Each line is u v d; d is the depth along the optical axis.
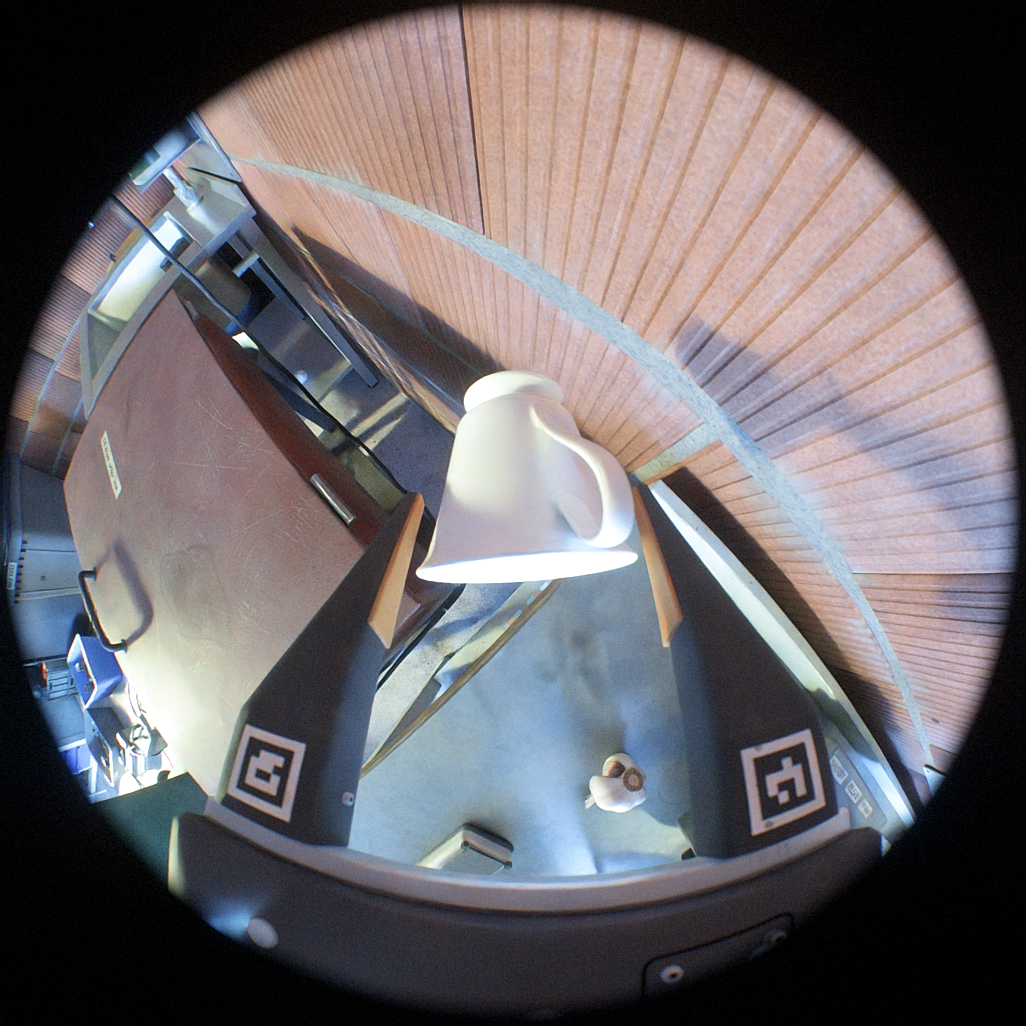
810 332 0.096
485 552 0.085
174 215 0.418
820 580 0.207
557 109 0.080
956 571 0.079
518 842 0.275
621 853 0.269
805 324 0.095
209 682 0.277
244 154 0.236
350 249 0.366
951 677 0.098
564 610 0.304
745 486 0.215
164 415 0.315
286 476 0.300
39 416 0.567
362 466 1.026
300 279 0.794
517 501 0.092
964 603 0.078
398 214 0.229
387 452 1.231
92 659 0.944
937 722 0.122
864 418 0.098
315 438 0.497
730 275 0.106
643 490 0.103
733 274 0.105
